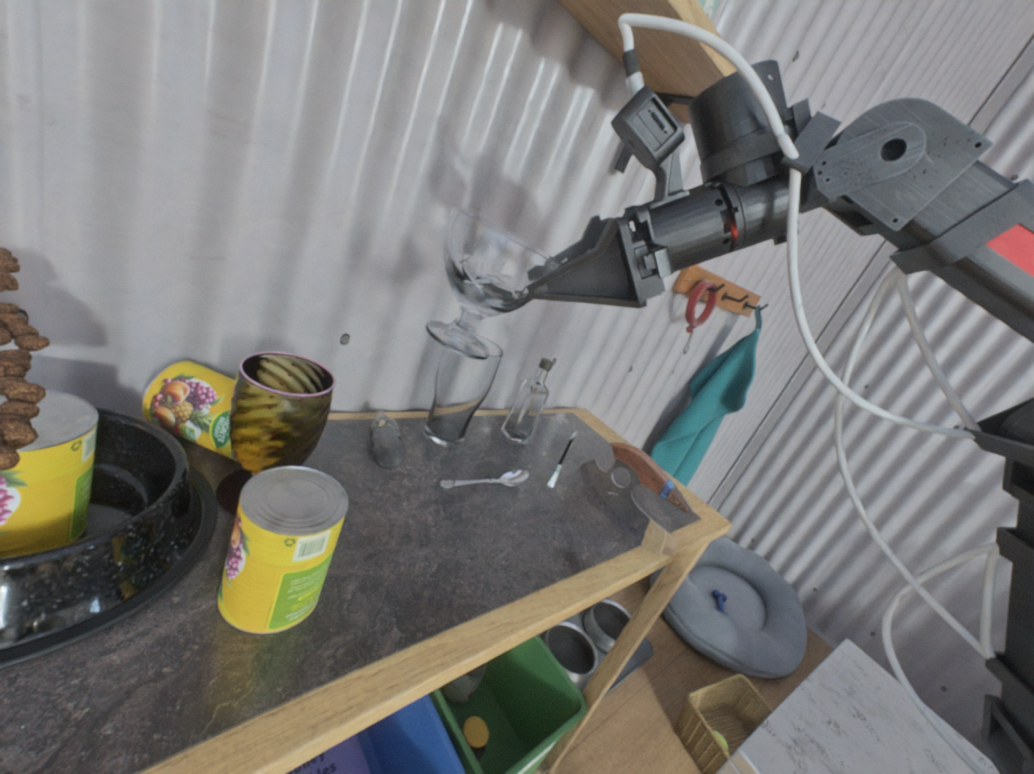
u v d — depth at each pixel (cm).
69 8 35.7
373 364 68.0
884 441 192.9
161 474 42.3
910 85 130.1
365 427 66.0
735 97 31.7
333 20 45.1
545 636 142.3
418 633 40.8
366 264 61.0
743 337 137.7
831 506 205.3
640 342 111.8
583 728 125.9
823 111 110.6
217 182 46.0
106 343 47.7
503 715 114.7
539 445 82.2
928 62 128.4
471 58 54.7
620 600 176.3
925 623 184.3
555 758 107.7
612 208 82.0
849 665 57.4
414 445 66.8
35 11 35.6
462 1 51.0
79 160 39.5
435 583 46.3
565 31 60.1
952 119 28.7
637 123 32.0
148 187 44.0
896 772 45.9
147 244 46.1
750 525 227.6
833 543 204.0
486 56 56.6
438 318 72.0
